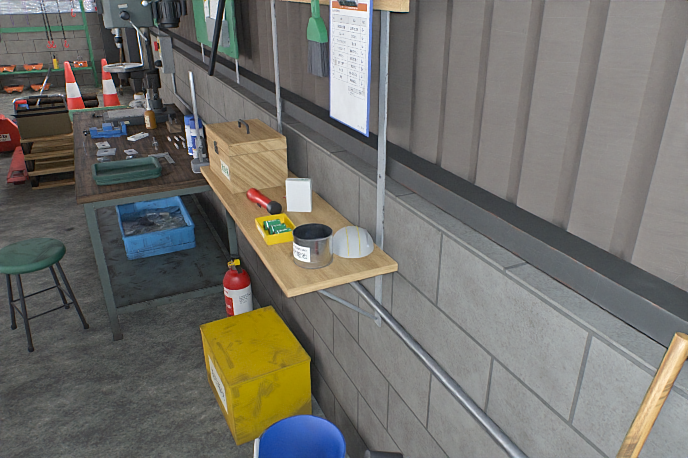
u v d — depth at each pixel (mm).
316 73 1534
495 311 1073
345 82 1387
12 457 2101
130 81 9181
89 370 2566
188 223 3399
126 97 8462
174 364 2604
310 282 1321
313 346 2259
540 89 976
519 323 1012
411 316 1404
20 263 2562
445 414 1336
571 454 949
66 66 6935
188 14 3864
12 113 7487
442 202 1199
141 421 2269
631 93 837
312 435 1964
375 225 1499
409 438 1556
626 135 862
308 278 1339
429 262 1270
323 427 1936
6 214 4273
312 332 2235
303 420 1948
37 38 8886
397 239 1396
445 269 1212
